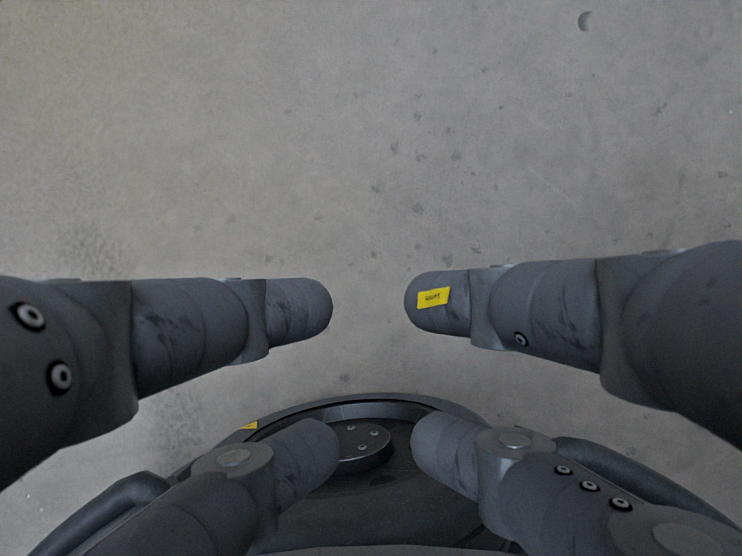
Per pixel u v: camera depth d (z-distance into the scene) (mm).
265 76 312
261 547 90
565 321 65
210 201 314
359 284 312
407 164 310
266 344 95
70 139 317
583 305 62
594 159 306
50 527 321
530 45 306
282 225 313
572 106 306
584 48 305
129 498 213
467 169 308
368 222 311
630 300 51
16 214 319
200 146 314
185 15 313
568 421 308
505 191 308
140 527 69
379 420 269
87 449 319
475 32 307
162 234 316
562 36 305
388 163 310
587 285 63
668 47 303
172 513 73
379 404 277
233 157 313
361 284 312
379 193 310
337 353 313
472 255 309
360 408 279
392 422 263
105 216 317
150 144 315
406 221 310
